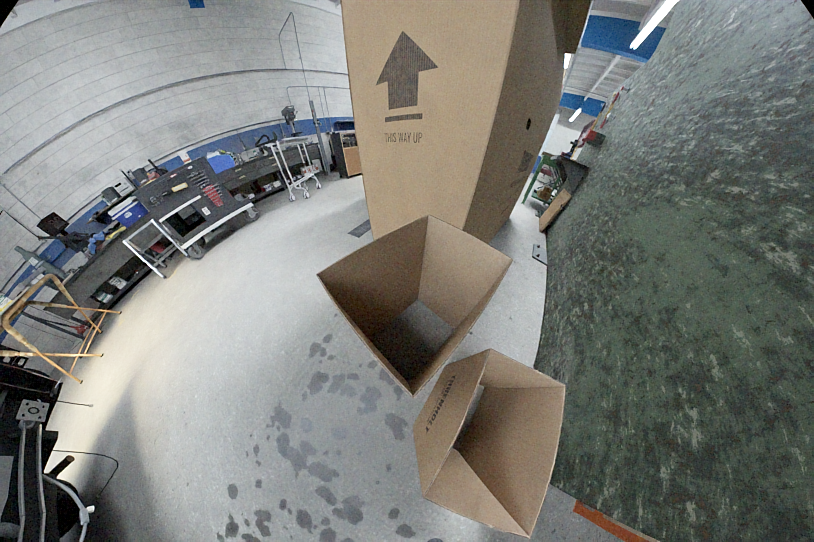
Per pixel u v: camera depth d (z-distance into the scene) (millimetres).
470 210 375
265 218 1600
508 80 137
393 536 192
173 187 557
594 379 256
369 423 458
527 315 769
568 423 245
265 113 1613
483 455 282
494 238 1265
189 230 1060
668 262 145
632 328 210
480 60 125
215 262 1033
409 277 585
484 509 116
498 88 147
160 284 796
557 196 1359
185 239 849
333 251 1087
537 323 733
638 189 266
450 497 134
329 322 726
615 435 121
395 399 523
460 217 406
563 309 588
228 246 1211
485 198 418
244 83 978
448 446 175
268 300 786
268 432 370
